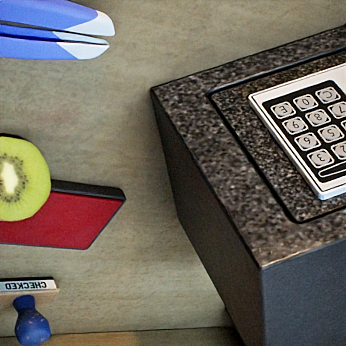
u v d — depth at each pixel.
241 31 0.486
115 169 0.547
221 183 0.432
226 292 0.529
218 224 0.450
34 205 0.470
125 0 0.434
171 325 0.770
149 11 0.447
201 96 0.483
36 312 0.588
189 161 0.459
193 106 0.478
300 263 0.400
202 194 0.462
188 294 0.732
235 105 0.477
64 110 0.484
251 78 0.492
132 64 0.474
